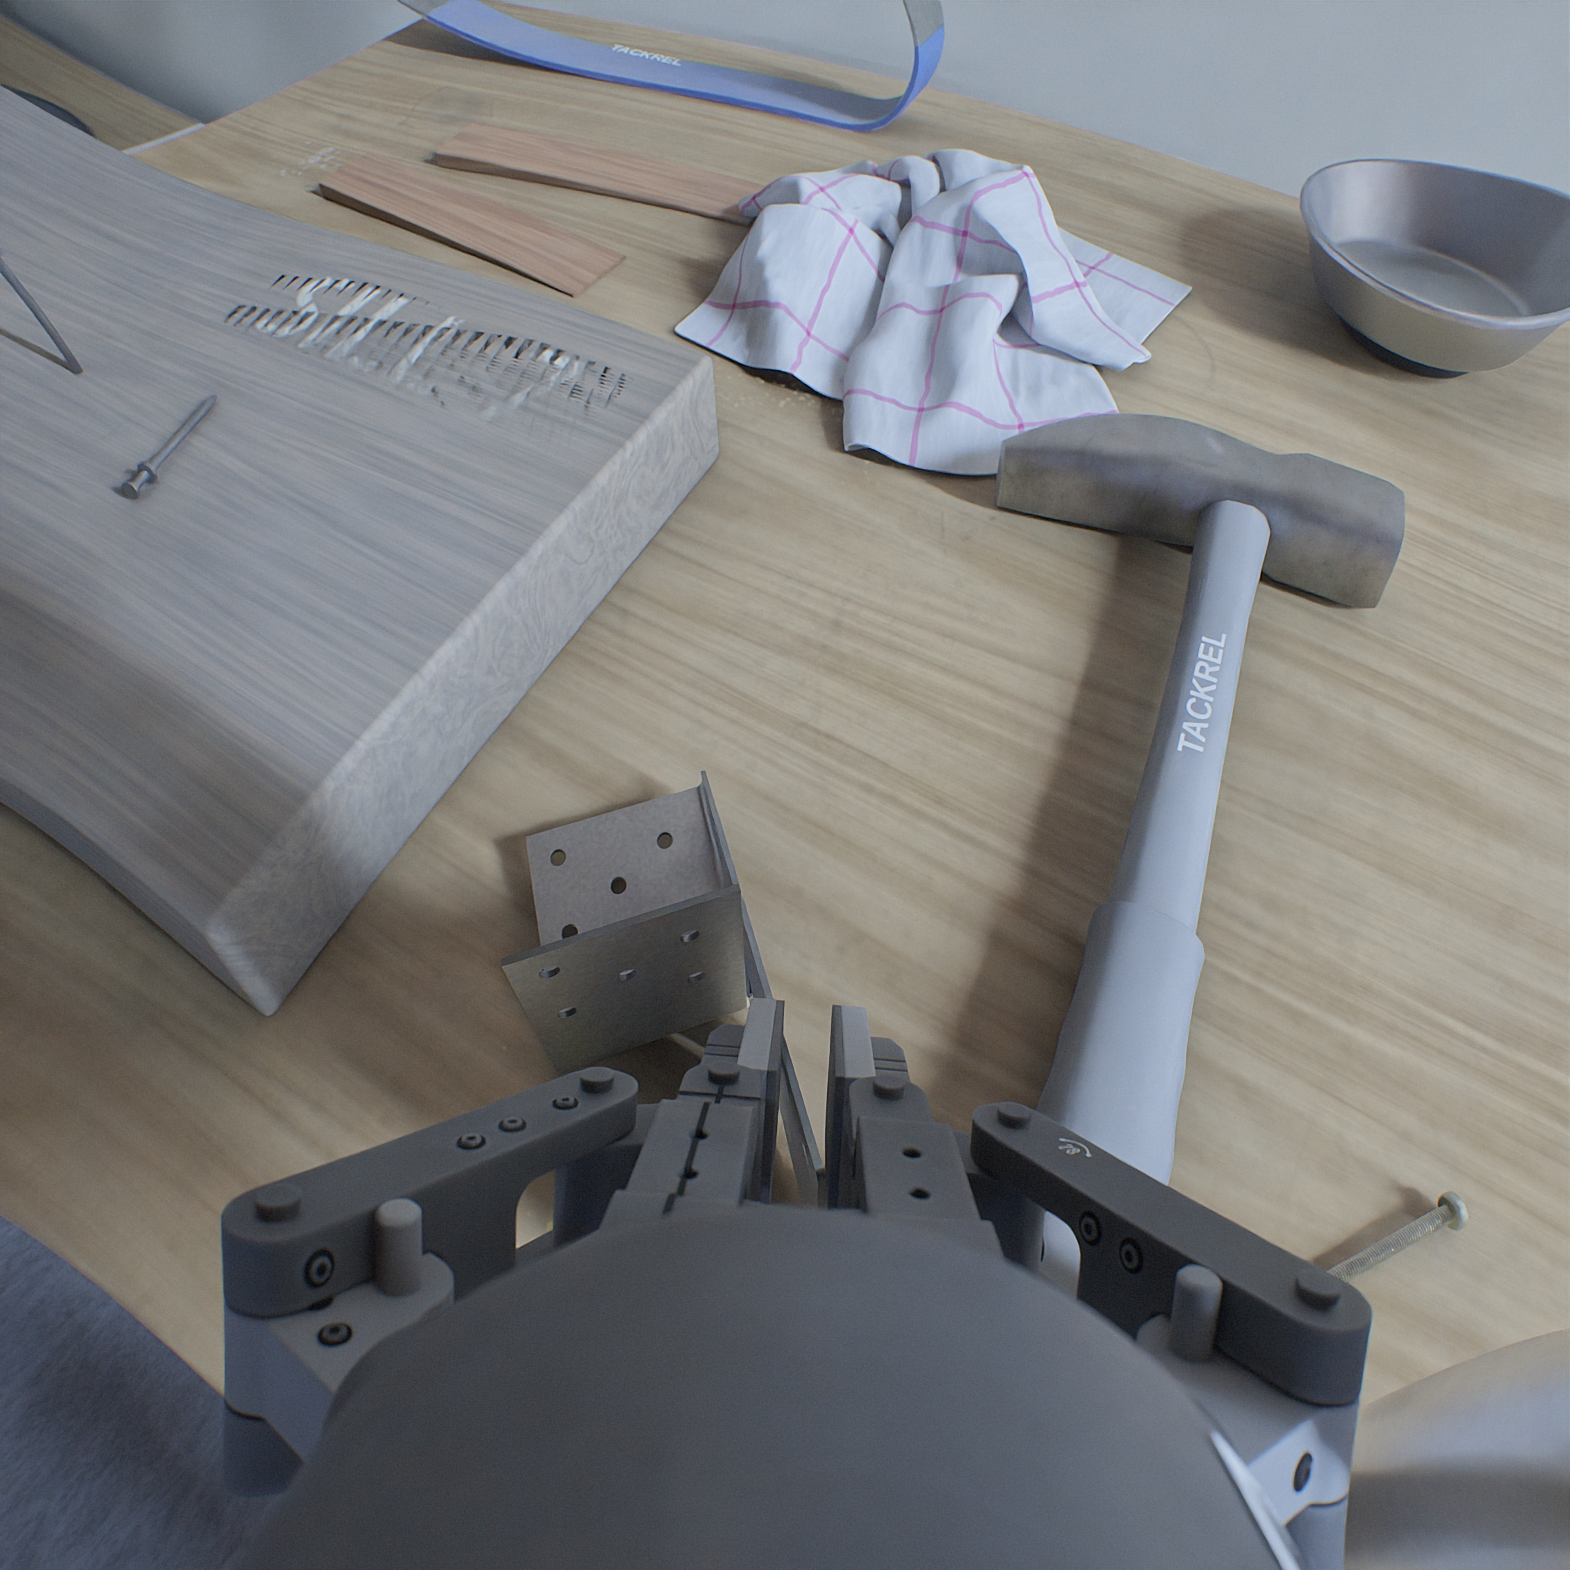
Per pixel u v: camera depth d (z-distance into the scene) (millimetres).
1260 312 447
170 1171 229
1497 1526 117
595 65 593
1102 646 327
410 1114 239
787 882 276
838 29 728
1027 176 417
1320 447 390
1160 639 329
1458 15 550
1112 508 347
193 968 259
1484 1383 124
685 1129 116
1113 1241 116
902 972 261
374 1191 106
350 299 375
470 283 379
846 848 282
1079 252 470
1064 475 344
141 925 266
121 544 297
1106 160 533
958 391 378
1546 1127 237
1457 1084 244
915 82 512
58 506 307
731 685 317
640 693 314
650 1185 102
